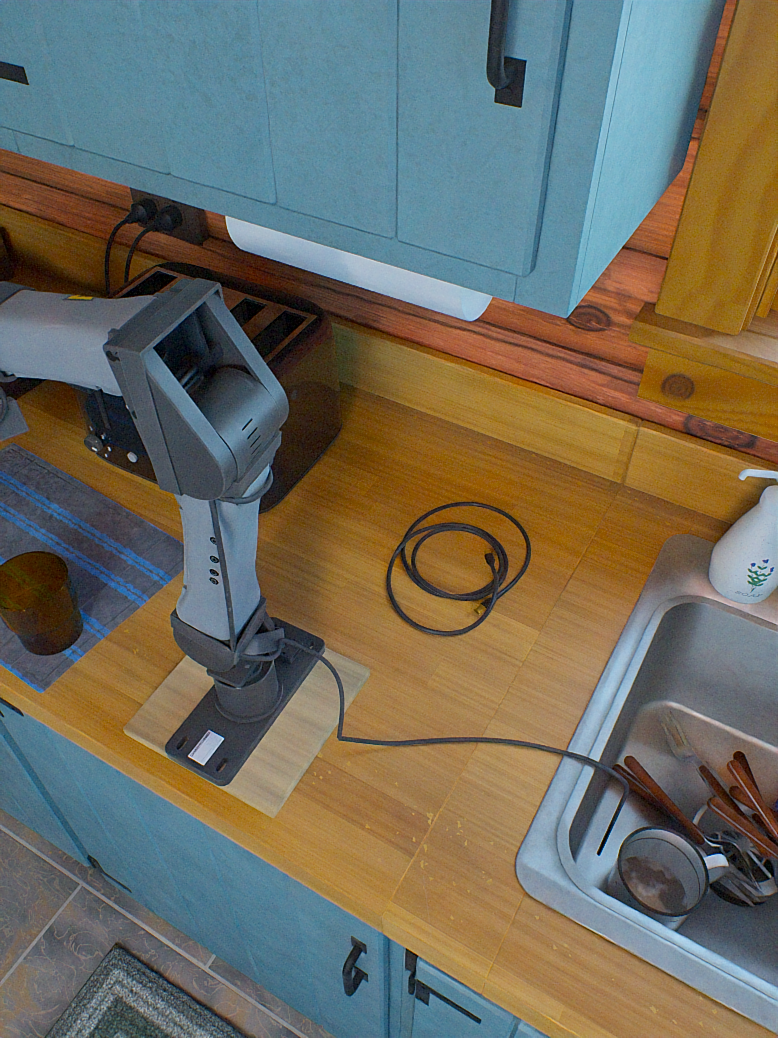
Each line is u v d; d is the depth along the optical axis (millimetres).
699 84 752
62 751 1048
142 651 918
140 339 509
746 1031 670
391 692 884
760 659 970
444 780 816
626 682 889
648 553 1020
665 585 981
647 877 933
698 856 874
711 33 719
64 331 552
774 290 892
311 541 1031
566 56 523
